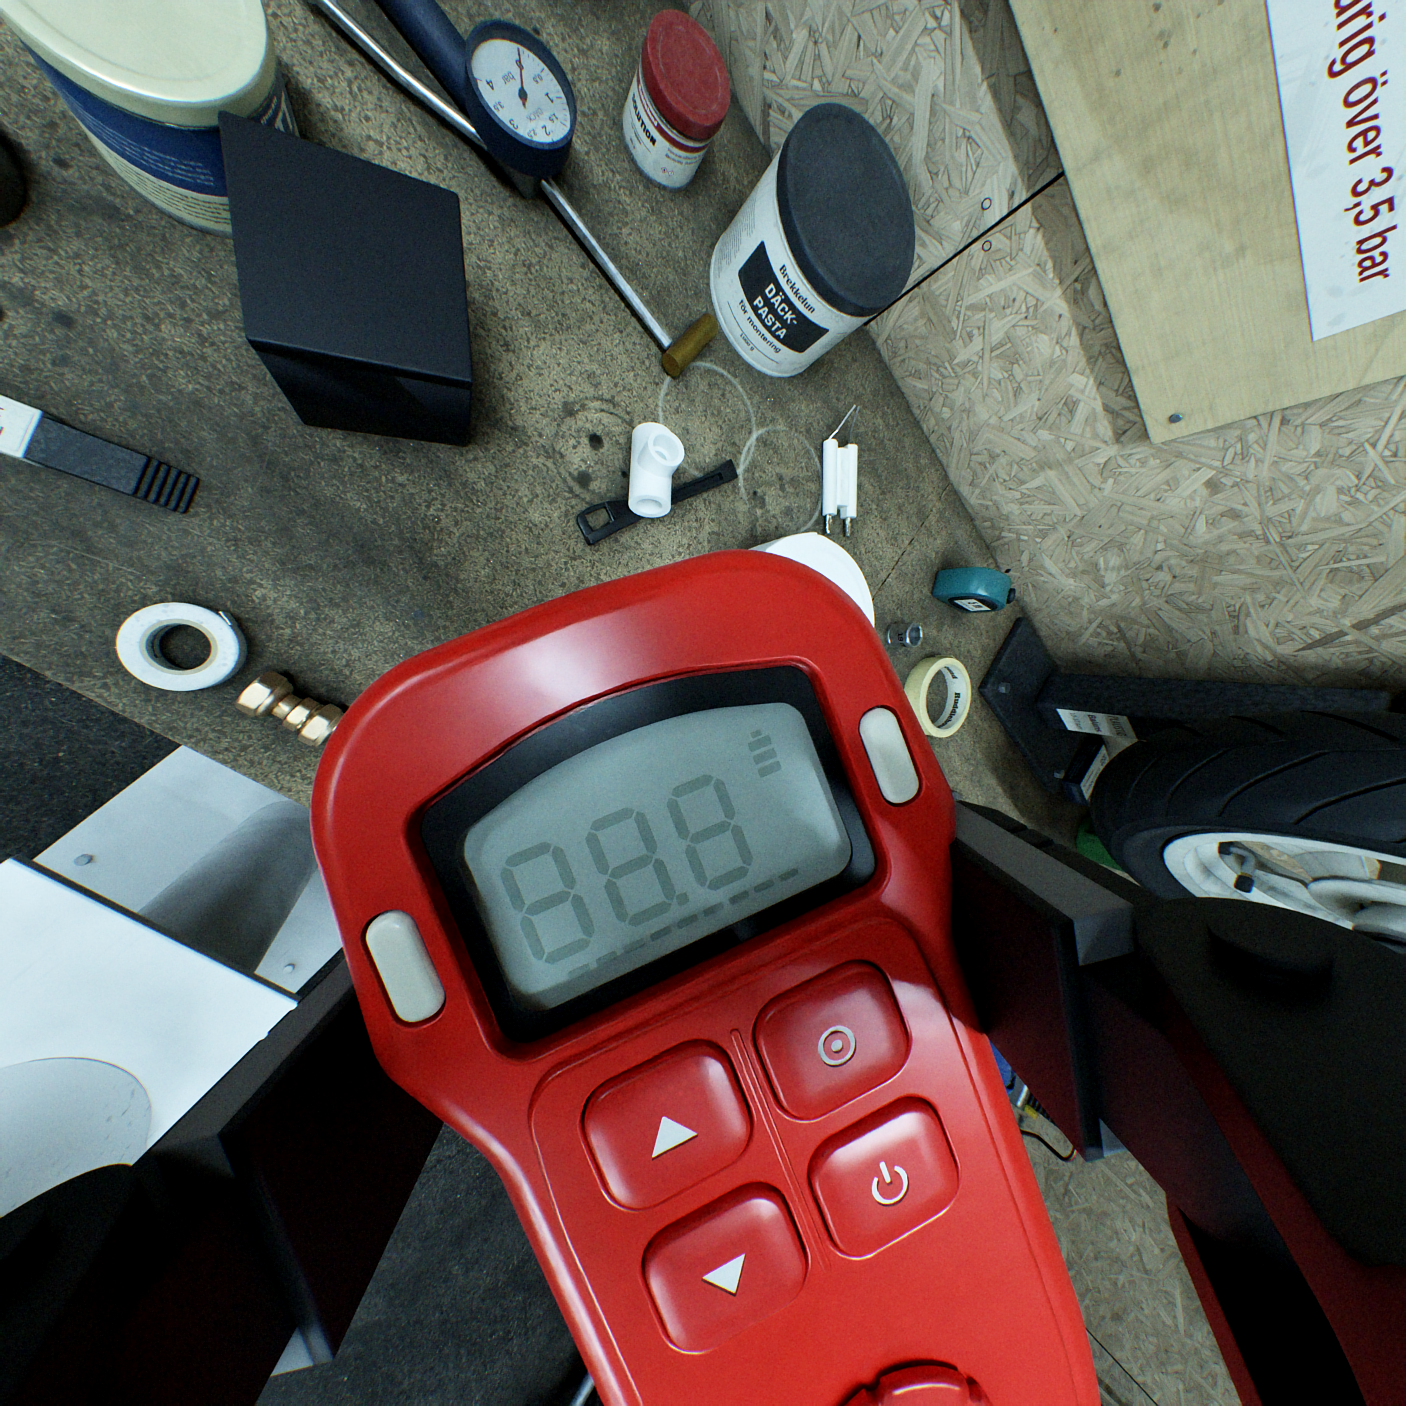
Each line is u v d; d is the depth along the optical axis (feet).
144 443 0.810
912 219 1.158
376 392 0.799
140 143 0.673
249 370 0.865
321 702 0.960
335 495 0.941
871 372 1.582
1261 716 1.150
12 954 1.180
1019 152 1.064
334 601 0.955
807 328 1.192
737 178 1.290
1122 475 1.469
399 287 0.722
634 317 1.191
